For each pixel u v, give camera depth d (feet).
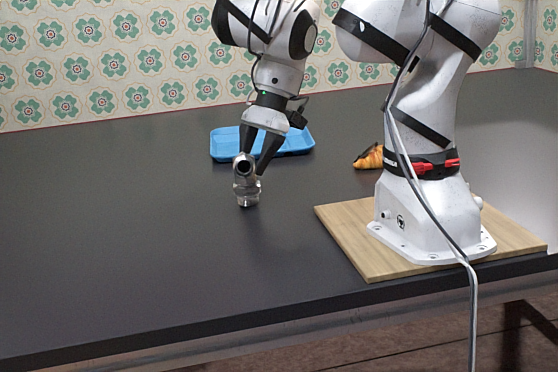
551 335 7.230
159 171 4.941
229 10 3.626
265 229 3.760
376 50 3.041
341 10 3.070
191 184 4.602
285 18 3.585
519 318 7.595
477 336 7.344
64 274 3.418
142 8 6.407
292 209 4.013
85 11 6.299
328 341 7.464
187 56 6.661
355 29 2.985
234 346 3.006
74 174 5.041
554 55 7.077
